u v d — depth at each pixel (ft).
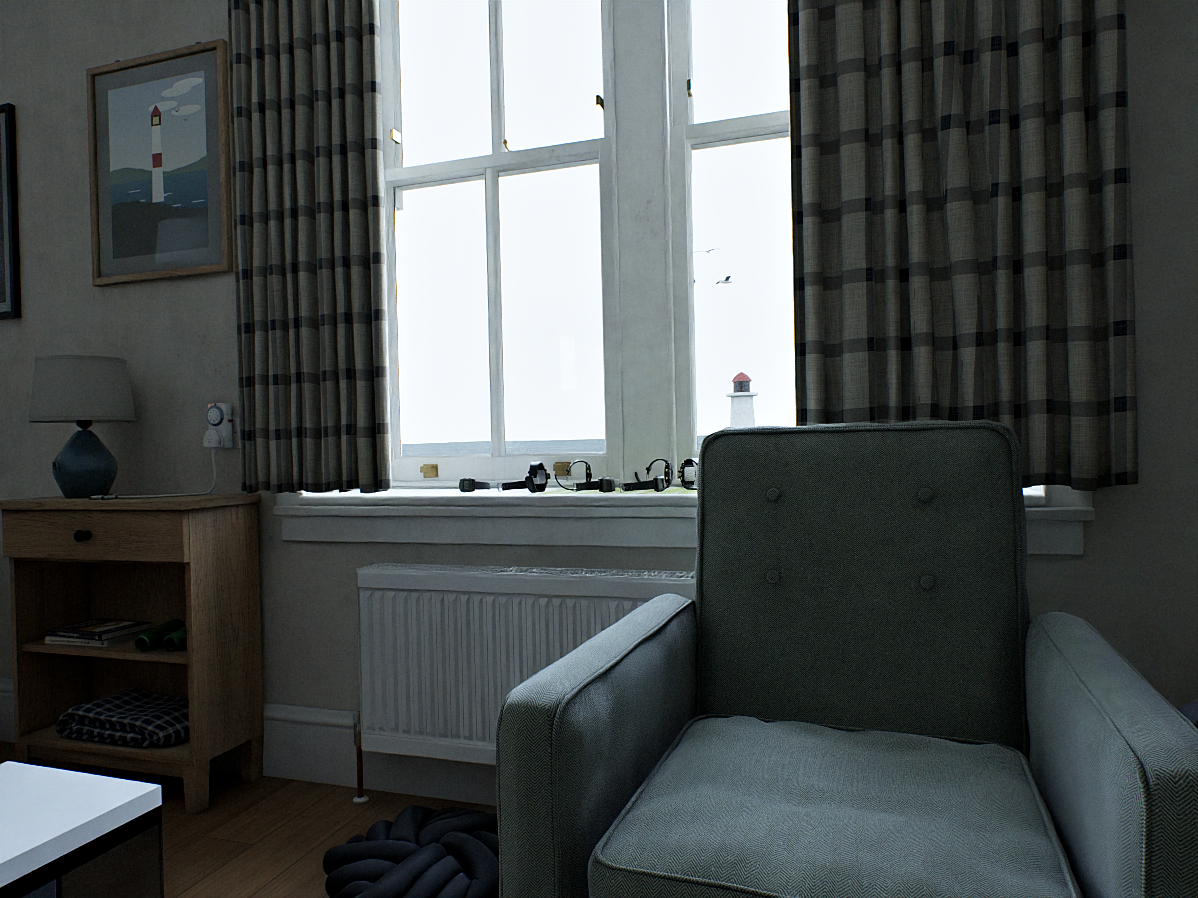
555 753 3.004
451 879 4.753
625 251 6.999
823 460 4.753
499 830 3.093
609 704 3.482
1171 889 2.282
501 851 3.093
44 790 3.338
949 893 2.631
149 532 6.441
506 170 7.497
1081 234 4.782
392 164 7.990
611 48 6.994
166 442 7.531
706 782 3.518
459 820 5.285
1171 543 5.020
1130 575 5.093
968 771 3.576
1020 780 3.589
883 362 5.299
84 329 7.829
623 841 3.079
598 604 5.765
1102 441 4.931
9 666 8.227
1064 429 4.992
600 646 3.752
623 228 7.001
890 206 5.152
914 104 5.088
